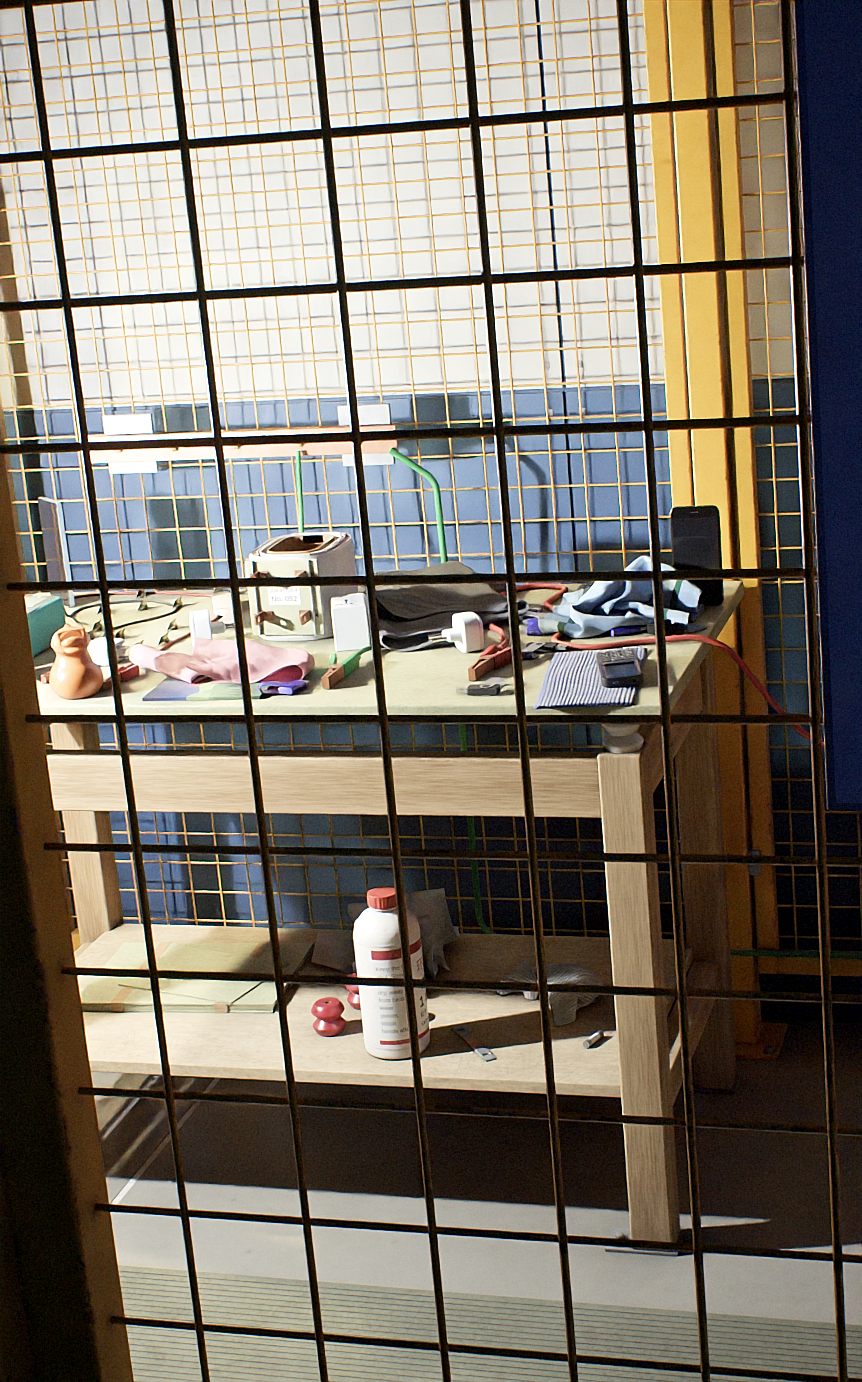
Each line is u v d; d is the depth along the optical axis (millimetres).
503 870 3660
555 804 2817
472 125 731
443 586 3252
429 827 3674
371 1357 2770
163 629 3255
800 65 683
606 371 3379
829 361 706
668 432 3278
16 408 3663
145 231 3516
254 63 3393
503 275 746
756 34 3183
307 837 3741
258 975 848
